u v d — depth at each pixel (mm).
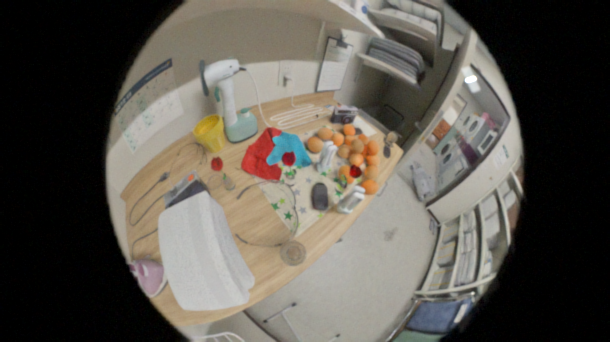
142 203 127
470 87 820
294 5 152
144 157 156
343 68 593
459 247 572
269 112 513
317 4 139
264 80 405
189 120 280
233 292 92
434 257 874
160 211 163
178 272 66
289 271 204
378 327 450
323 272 855
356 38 461
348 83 759
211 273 95
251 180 310
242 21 162
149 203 148
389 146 537
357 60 621
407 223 1264
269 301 607
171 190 153
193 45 117
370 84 950
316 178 355
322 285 779
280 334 392
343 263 926
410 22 195
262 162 341
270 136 400
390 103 1331
